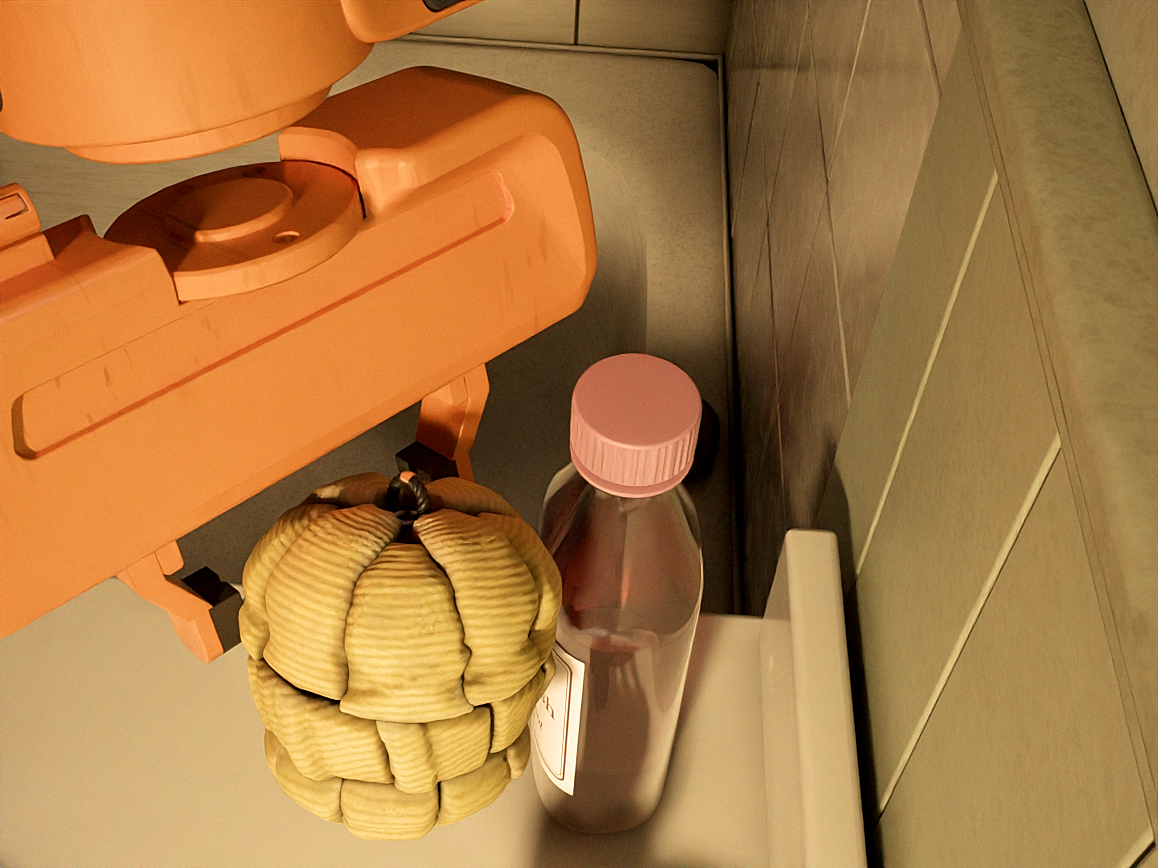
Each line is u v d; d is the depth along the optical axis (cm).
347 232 32.5
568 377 134.0
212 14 26.7
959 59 42.0
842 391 58.9
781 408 76.2
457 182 35.5
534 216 37.8
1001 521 35.0
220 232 31.9
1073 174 30.1
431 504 36.8
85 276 29.6
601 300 123.7
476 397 39.7
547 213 38.0
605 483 38.4
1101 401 25.7
